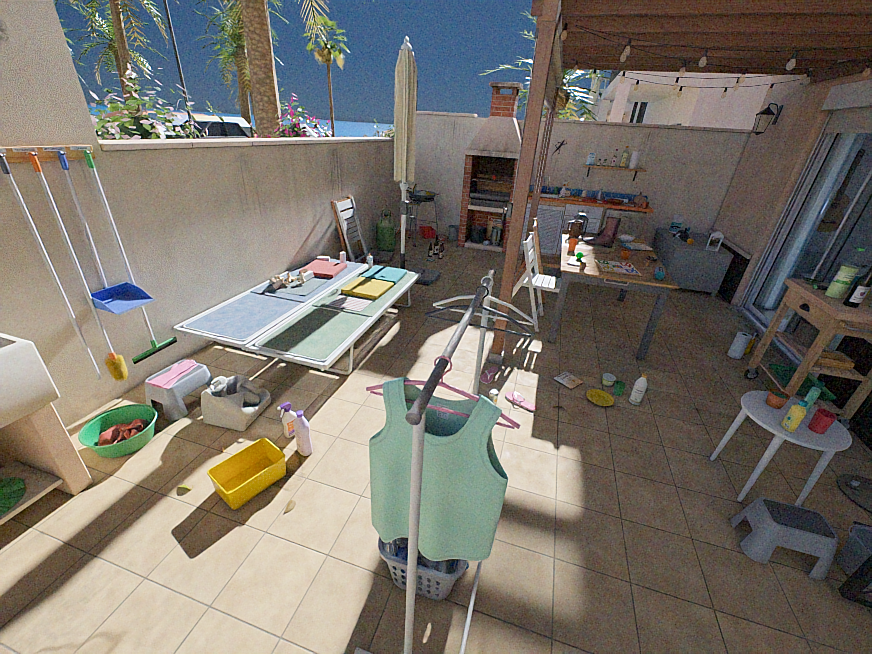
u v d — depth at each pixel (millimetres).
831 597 1676
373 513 1226
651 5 2350
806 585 1716
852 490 2186
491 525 1100
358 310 3261
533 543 1817
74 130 2061
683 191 5539
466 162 5681
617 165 5641
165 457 2140
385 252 5564
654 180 5586
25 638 1385
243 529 1796
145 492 1938
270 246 3706
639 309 4395
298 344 2727
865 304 2459
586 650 1451
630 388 2993
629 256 3653
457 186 6454
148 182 2485
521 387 2921
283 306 3258
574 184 5918
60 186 2048
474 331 3684
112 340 2455
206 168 2874
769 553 1772
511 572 1692
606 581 1681
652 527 1929
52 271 2025
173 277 2782
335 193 4629
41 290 2054
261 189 3452
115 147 2242
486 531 1111
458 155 6235
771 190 4291
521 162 2481
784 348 3744
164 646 1388
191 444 2234
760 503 1836
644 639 1494
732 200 5178
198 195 2852
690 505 2059
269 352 2624
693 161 5352
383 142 5600
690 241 4961
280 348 2666
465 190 5862
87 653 1357
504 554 1762
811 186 3897
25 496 1746
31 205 1949
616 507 2021
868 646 1517
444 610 1543
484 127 5549
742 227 4771
